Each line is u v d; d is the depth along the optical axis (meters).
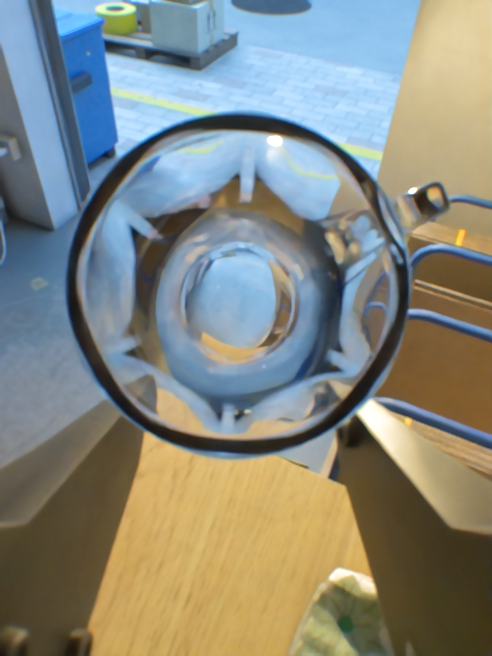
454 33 1.006
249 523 0.395
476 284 1.128
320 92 3.088
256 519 0.397
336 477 0.906
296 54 3.547
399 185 1.262
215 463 0.430
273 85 3.139
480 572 0.064
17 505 0.074
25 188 1.924
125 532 0.387
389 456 0.089
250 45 3.646
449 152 1.158
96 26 2.026
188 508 0.402
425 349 1.153
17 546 0.068
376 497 0.096
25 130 1.719
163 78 3.156
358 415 0.103
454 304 1.066
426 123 1.139
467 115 1.091
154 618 0.347
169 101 2.918
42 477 0.081
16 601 0.069
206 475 0.422
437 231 1.140
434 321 0.843
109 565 0.370
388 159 1.231
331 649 0.331
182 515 0.398
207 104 2.908
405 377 1.217
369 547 0.102
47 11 1.647
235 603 0.355
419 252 1.012
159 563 0.372
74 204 2.069
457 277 1.138
